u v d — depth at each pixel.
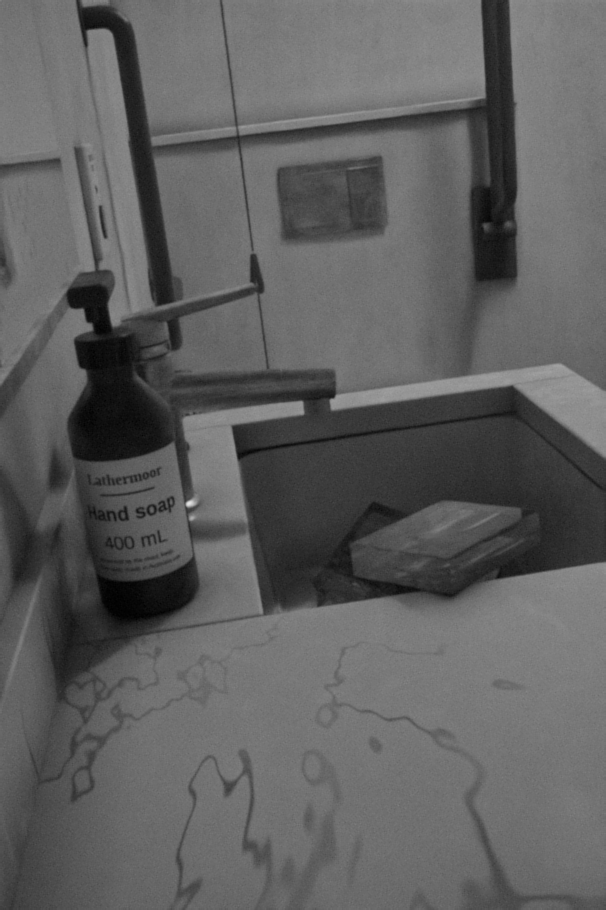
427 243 2.364
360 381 2.453
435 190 2.326
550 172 2.531
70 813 0.433
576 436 0.820
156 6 2.302
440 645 0.530
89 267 1.084
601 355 2.706
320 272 2.356
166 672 0.536
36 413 0.651
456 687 0.491
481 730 0.455
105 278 0.536
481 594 0.578
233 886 0.380
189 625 0.584
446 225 2.355
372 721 0.472
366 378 2.453
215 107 2.388
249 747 0.463
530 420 0.936
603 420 0.844
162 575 0.591
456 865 0.377
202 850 0.401
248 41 2.350
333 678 0.511
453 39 2.402
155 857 0.400
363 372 2.447
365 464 0.984
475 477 0.998
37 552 0.559
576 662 0.500
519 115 2.477
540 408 0.903
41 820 0.430
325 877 0.379
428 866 0.379
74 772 0.460
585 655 0.505
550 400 0.914
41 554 0.555
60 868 0.401
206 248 2.307
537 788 0.414
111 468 0.565
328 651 0.537
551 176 2.535
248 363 2.406
